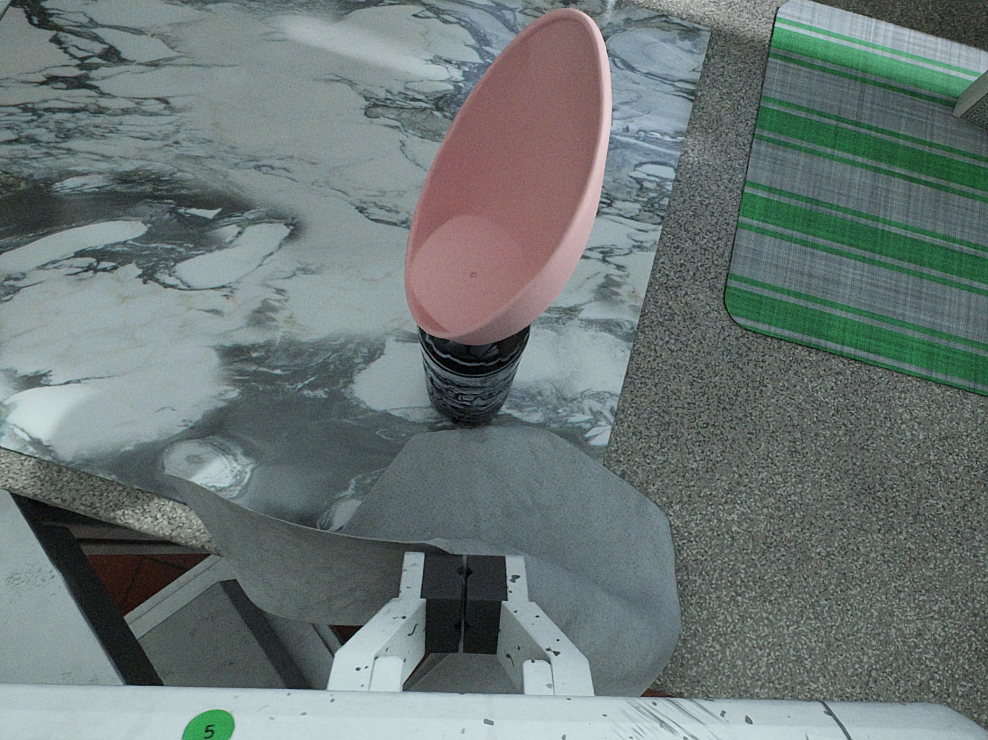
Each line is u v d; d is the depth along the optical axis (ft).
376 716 0.370
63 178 1.339
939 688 1.212
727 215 1.437
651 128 1.470
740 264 1.403
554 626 0.472
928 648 1.229
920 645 1.230
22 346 1.246
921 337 1.389
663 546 1.219
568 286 1.357
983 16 1.634
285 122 1.409
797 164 1.478
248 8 1.476
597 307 1.349
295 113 1.416
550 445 1.239
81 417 1.219
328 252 1.339
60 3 1.445
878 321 1.392
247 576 1.066
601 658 0.894
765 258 1.411
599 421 1.287
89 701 0.367
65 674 1.449
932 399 1.360
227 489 1.205
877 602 1.245
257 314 1.294
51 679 1.445
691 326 1.364
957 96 1.559
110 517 1.188
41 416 1.215
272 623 3.456
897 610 1.243
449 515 1.217
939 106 1.548
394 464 1.227
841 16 1.596
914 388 1.363
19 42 1.413
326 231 1.350
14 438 1.201
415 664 0.504
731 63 1.543
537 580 0.732
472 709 0.379
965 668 1.225
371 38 1.479
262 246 1.332
